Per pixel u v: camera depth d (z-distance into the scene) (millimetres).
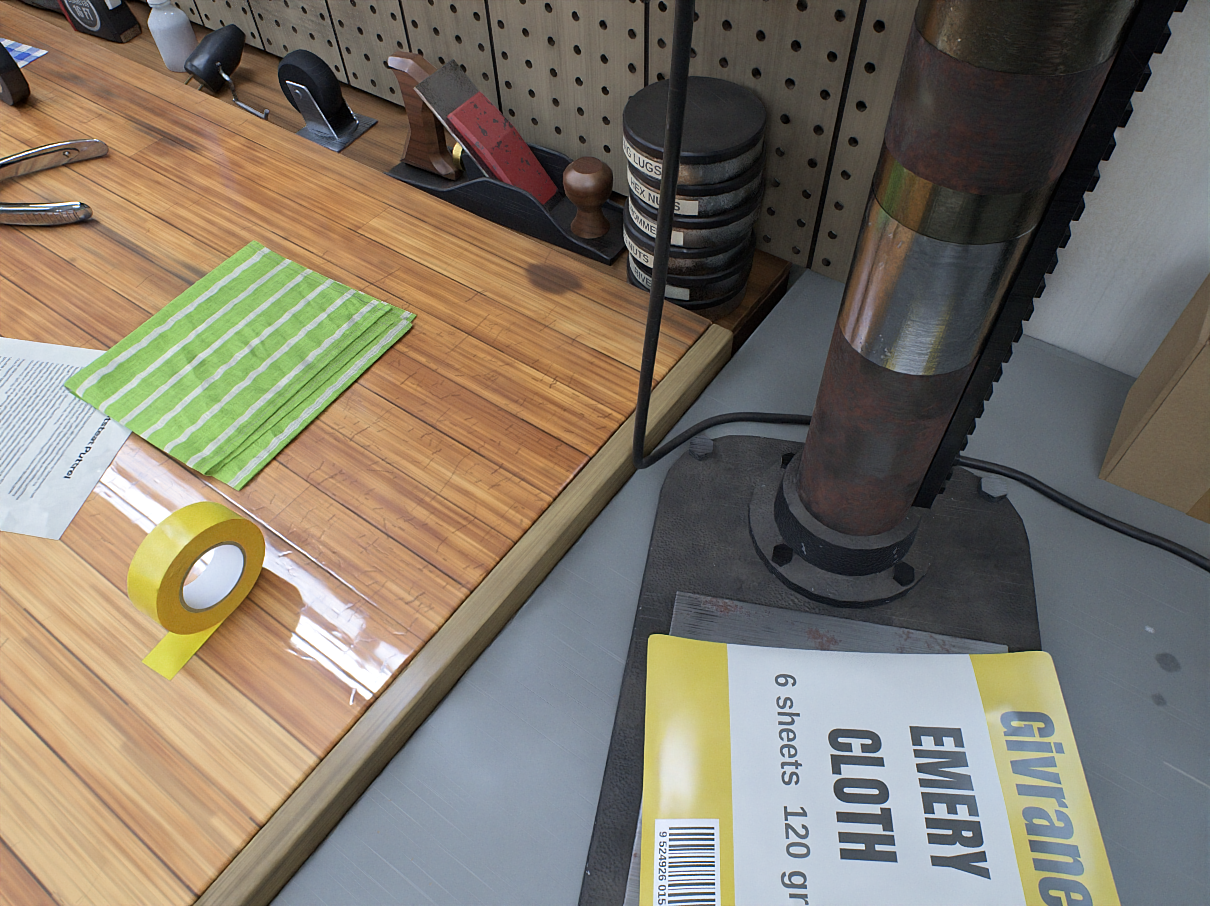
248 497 518
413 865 406
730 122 553
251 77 896
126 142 763
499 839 412
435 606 468
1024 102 249
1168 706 442
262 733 427
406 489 518
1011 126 255
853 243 619
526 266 642
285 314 611
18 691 445
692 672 420
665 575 469
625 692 429
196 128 774
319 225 680
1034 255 313
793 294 643
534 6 648
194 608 442
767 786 383
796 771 386
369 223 680
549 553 496
